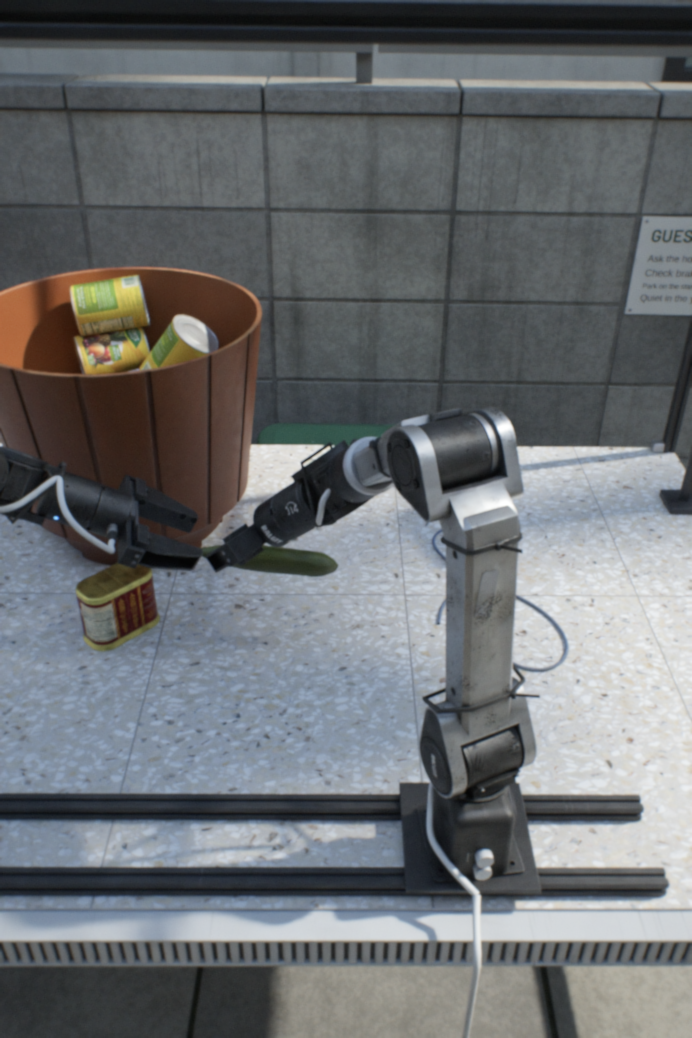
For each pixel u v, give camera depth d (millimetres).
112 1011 1515
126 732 1050
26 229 1982
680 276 2021
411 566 1326
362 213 1959
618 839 936
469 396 2196
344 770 1007
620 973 1579
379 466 828
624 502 1478
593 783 996
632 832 943
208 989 1548
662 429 2241
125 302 1331
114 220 1969
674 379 2166
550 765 1017
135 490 1090
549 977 1572
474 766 806
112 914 862
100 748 1030
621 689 1119
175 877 874
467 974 1575
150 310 1422
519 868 871
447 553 744
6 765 1008
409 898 877
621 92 1809
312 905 869
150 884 864
